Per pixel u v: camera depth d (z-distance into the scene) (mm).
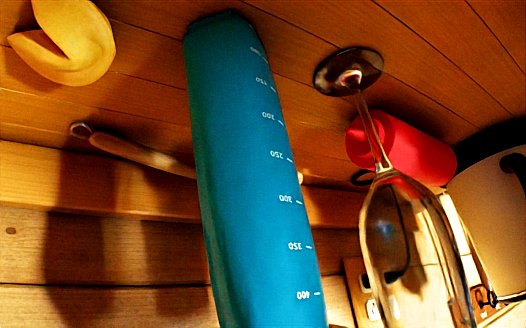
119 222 321
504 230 399
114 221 318
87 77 191
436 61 282
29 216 270
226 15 202
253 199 153
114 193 309
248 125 170
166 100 270
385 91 312
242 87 179
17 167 262
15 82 214
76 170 296
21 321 230
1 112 236
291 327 130
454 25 244
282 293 136
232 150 165
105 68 189
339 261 477
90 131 273
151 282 314
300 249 151
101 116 270
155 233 339
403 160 323
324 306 152
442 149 377
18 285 243
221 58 187
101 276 287
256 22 217
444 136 422
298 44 242
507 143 416
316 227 465
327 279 448
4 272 238
